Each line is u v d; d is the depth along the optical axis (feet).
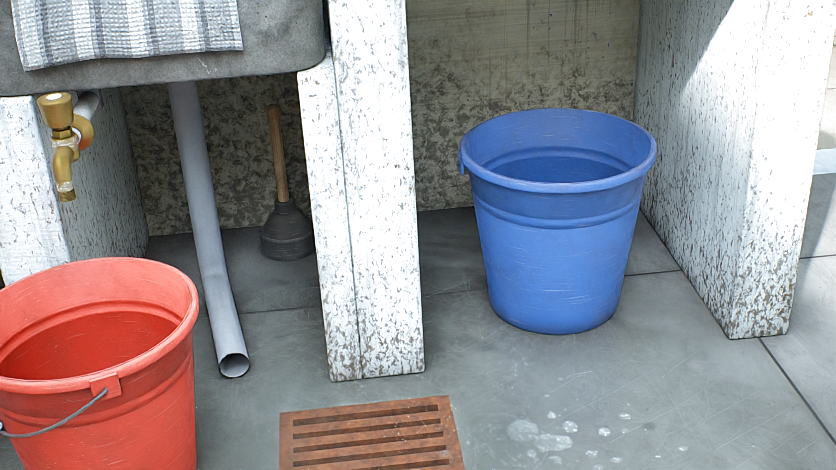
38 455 4.031
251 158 6.503
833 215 6.477
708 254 5.495
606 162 5.674
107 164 5.620
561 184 4.845
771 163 4.824
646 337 5.381
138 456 4.104
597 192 4.911
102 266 4.557
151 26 4.156
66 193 4.079
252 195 6.630
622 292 5.788
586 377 5.097
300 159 6.542
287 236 6.258
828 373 5.029
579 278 5.212
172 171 6.485
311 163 4.564
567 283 5.222
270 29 4.274
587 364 5.194
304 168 6.576
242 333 5.607
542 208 4.960
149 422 4.058
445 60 6.328
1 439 4.891
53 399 3.803
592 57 6.425
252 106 6.335
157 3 4.119
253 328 5.646
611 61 6.452
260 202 6.661
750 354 5.201
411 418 4.883
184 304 4.399
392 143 4.560
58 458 4.006
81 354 4.669
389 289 4.929
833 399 4.848
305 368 5.285
